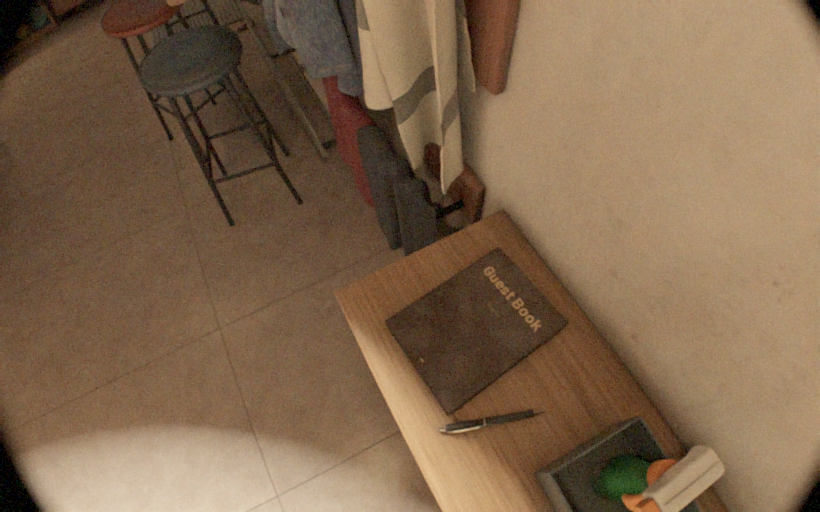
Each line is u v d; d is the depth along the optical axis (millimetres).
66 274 1504
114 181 1743
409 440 495
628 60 326
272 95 1991
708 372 394
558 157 476
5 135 1977
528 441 491
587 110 399
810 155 224
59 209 1674
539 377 530
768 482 358
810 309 264
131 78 2134
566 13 362
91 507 1081
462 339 541
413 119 611
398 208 874
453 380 515
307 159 1767
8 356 1325
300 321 1394
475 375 517
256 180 1715
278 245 1549
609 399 512
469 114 628
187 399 1263
